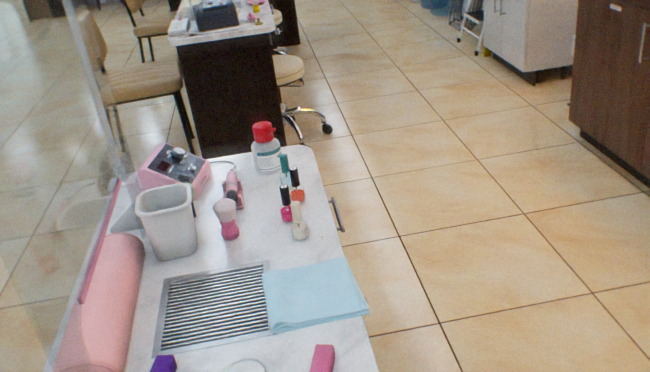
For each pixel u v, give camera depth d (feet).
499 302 6.645
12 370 6.504
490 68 13.529
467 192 8.818
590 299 6.534
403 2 20.387
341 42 16.758
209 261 3.543
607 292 6.606
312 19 19.585
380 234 8.083
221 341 2.921
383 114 11.799
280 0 16.389
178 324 3.069
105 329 2.877
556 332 6.156
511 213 8.200
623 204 8.107
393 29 17.406
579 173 8.964
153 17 14.385
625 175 8.771
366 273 7.360
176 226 3.482
